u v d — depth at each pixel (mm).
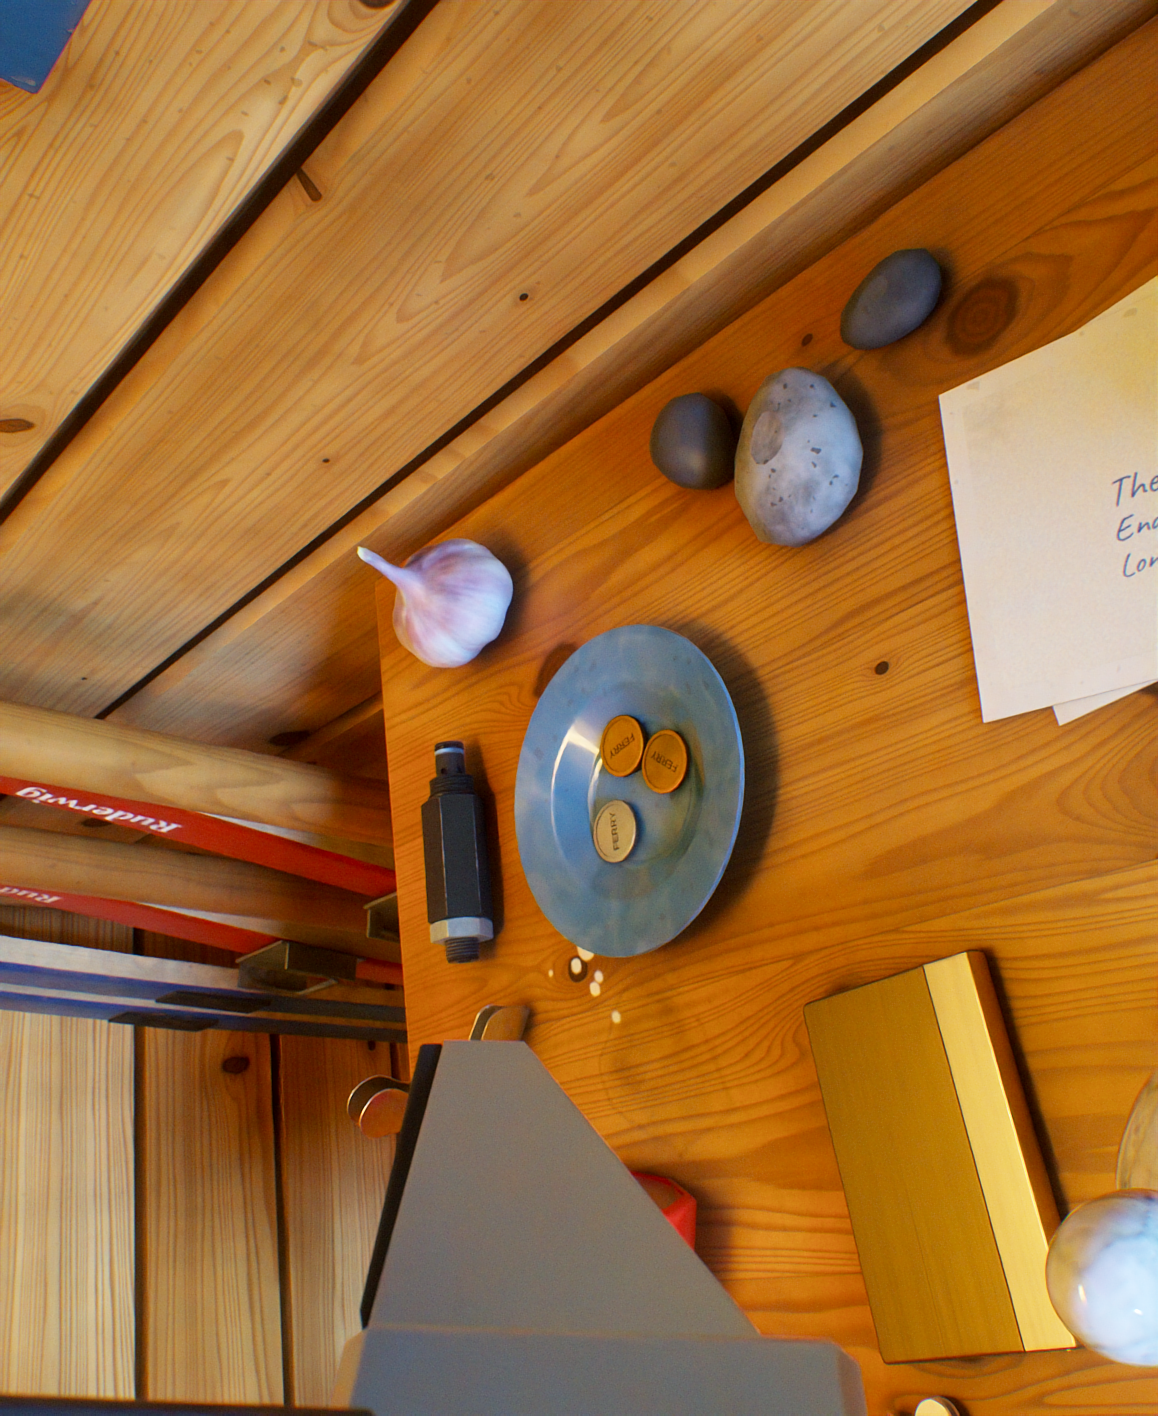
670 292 506
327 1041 1349
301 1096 1310
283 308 487
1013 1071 363
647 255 483
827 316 460
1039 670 377
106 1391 1105
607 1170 92
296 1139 1291
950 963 375
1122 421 369
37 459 590
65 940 1209
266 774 718
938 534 412
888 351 437
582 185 446
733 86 413
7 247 440
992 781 385
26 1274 1095
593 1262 84
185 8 363
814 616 445
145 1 359
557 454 564
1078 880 361
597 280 493
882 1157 382
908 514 422
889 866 408
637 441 526
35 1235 1110
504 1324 80
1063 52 414
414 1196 90
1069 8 399
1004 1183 353
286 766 731
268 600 716
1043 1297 341
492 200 447
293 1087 1307
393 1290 82
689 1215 432
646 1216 88
